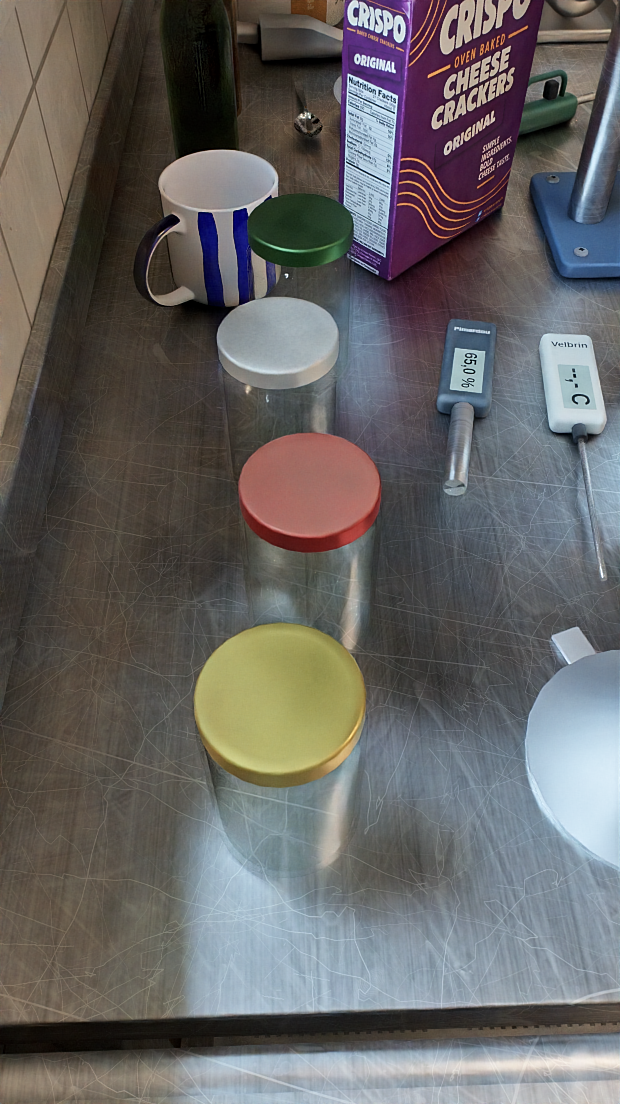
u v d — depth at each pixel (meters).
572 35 0.999
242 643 0.361
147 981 0.389
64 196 0.685
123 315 0.690
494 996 0.385
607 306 0.697
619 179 0.793
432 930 0.402
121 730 0.465
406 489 0.574
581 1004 0.384
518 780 0.448
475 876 0.417
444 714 0.471
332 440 0.436
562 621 0.509
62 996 0.385
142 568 0.533
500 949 0.397
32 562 0.531
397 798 0.442
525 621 0.509
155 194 0.804
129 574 0.530
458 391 0.607
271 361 0.475
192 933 0.401
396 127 0.618
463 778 0.448
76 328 0.652
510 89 0.684
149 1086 0.361
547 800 0.436
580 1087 0.361
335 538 0.402
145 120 0.893
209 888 0.414
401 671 0.488
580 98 0.882
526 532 0.551
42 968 0.392
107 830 0.431
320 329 0.492
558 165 0.836
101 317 0.689
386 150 0.637
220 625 0.507
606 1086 0.362
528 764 0.452
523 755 0.456
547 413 0.619
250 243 0.561
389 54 0.589
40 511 0.550
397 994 0.385
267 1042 0.961
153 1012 0.381
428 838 0.429
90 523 0.556
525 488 0.574
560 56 0.988
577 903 0.410
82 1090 0.360
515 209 0.787
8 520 0.489
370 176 0.663
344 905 0.409
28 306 0.585
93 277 0.712
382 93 0.610
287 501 0.411
